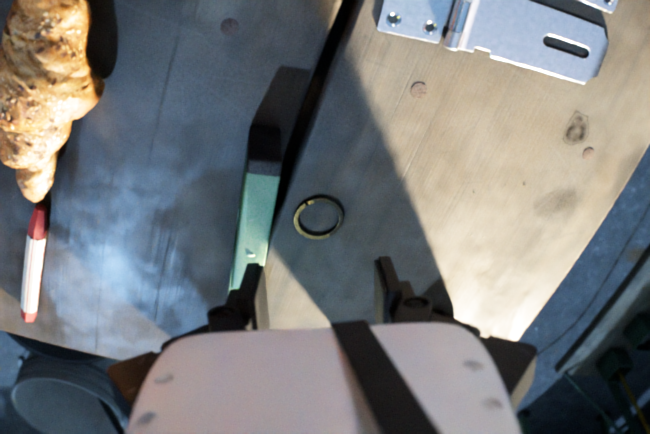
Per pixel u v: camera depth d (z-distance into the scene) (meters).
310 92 0.327
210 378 0.133
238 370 0.136
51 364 1.119
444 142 0.324
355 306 0.399
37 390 1.267
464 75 0.298
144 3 0.257
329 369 0.134
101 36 0.264
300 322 0.404
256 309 0.202
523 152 0.333
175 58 0.277
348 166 0.328
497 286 0.403
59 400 1.318
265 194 0.284
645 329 1.611
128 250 0.350
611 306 1.627
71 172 0.311
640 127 0.328
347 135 0.316
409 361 0.137
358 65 0.290
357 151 0.323
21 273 0.353
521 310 0.423
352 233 0.359
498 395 0.121
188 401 0.123
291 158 0.336
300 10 0.269
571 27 0.280
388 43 0.284
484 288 0.402
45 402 1.275
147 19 0.262
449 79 0.299
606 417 1.656
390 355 0.140
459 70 0.296
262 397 0.122
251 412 0.116
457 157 0.331
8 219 0.325
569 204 0.362
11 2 0.243
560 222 0.371
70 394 1.355
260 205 0.288
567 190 0.354
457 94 0.305
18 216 0.325
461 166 0.335
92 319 0.385
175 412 0.119
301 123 0.331
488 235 0.371
